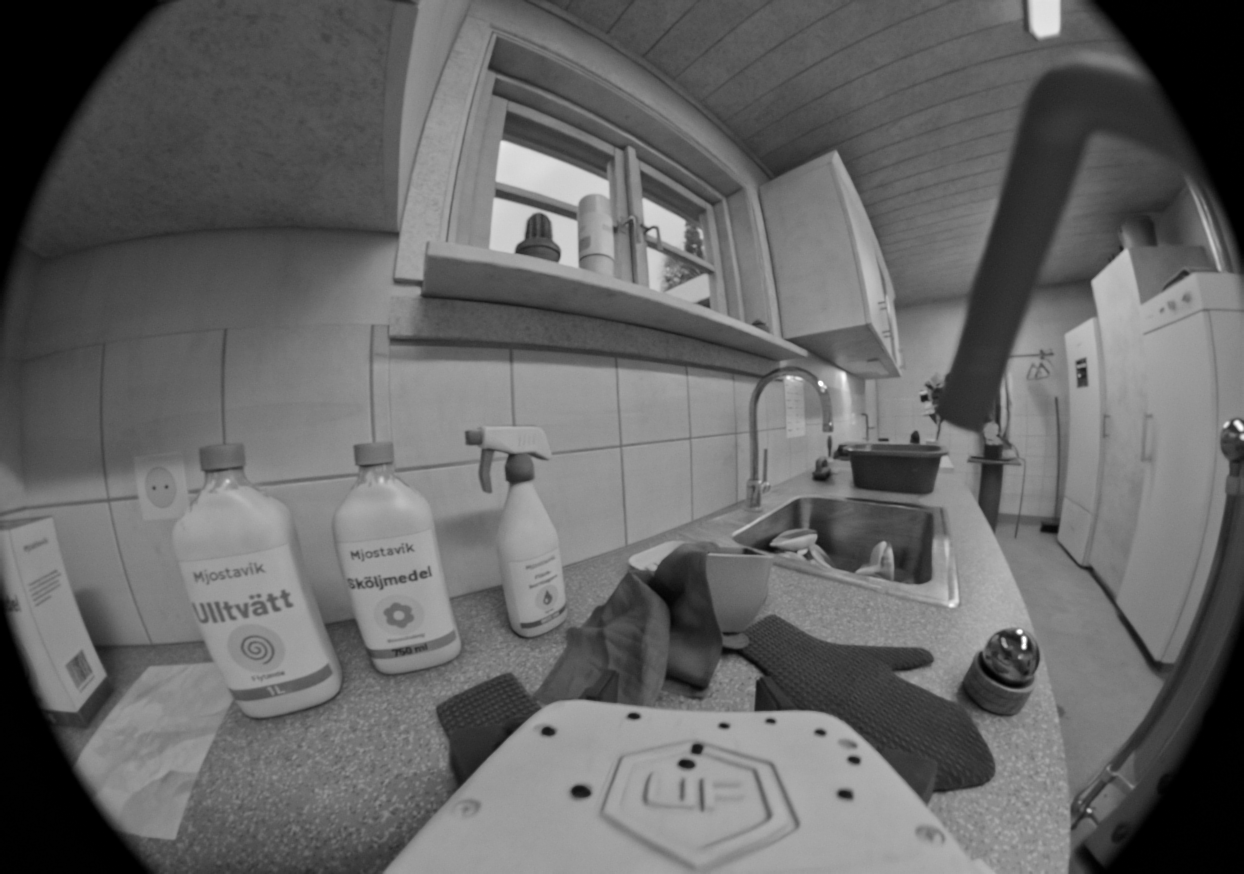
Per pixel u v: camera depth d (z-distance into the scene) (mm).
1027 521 1569
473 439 275
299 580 168
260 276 208
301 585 169
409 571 230
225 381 193
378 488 223
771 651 245
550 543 323
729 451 790
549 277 353
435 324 356
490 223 519
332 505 284
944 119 506
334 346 280
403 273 321
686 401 677
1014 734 72
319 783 86
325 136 133
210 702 90
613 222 717
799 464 1126
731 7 373
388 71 104
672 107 671
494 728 80
